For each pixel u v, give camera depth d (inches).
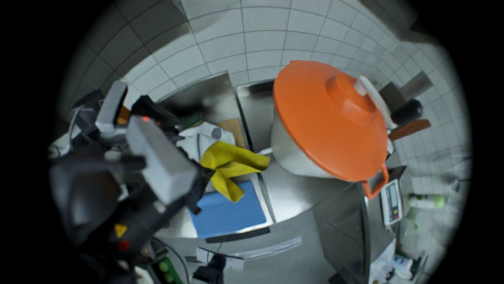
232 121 16.17
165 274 23.40
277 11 5.60
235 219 12.15
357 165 4.58
